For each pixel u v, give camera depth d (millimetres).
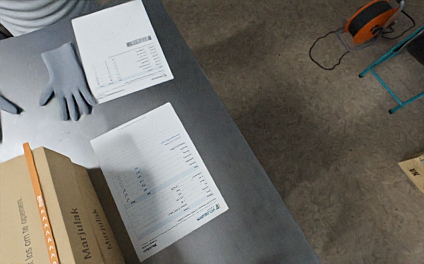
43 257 339
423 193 1372
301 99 1565
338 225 1312
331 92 1583
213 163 560
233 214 523
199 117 598
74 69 629
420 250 1280
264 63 1654
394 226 1313
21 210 360
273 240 507
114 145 572
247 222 518
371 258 1259
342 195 1365
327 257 1259
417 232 1306
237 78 1614
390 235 1297
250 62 1656
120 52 660
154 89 623
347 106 1551
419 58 1283
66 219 364
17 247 344
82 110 592
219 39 1718
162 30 686
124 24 692
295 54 1680
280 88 1591
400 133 1493
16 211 359
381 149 1457
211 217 520
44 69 640
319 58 1671
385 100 1568
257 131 1489
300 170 1410
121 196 533
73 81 621
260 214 523
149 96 616
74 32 682
